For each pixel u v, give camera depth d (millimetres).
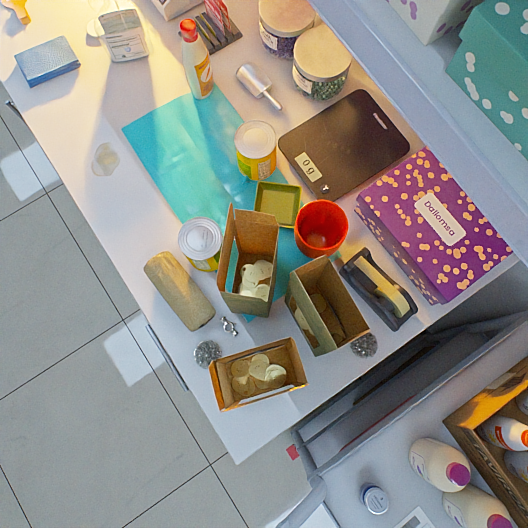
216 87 998
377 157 943
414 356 1535
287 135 954
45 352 1749
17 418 1694
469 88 459
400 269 907
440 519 841
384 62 494
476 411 806
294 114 985
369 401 1214
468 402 876
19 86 999
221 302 891
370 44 498
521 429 735
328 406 1524
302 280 769
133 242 919
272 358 867
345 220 807
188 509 1625
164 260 851
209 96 993
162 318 884
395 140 952
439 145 489
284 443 1677
